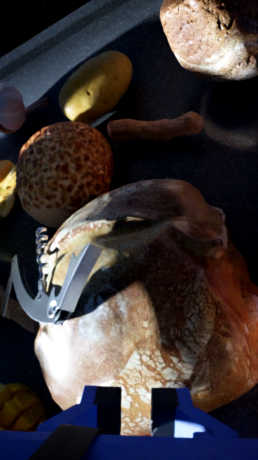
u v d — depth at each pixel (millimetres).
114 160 422
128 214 292
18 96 458
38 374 386
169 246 273
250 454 102
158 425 145
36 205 385
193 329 254
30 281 422
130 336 258
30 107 477
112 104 421
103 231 295
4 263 444
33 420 353
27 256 433
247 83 383
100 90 406
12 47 1280
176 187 309
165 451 104
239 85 386
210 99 395
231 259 279
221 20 306
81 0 1279
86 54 487
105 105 417
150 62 441
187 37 331
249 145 364
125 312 259
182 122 364
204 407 269
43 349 295
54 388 298
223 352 256
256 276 328
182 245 275
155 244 273
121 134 397
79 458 95
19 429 348
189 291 258
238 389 270
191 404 145
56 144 377
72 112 419
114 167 419
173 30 334
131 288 260
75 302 264
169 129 379
